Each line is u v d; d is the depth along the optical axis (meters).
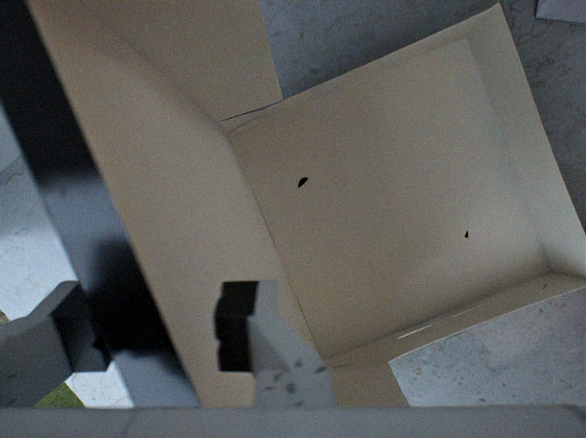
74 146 0.076
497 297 0.435
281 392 0.064
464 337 0.453
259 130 0.439
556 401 0.457
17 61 0.077
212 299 0.163
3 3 0.076
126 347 0.083
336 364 0.432
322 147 0.439
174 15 0.171
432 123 0.436
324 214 0.444
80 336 0.087
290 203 0.444
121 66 0.166
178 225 0.158
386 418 0.051
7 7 0.076
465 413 0.052
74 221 0.081
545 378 0.455
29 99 0.078
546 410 0.053
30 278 0.456
